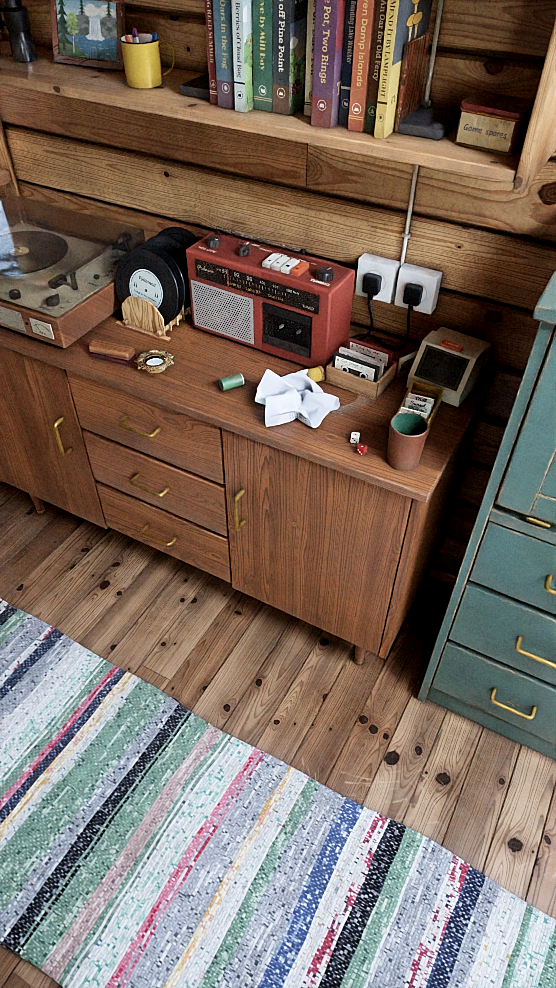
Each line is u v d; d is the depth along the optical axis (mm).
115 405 1494
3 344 1537
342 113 1123
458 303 1405
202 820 1504
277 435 1297
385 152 1073
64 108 1582
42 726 1657
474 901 1394
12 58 1431
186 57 1357
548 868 1442
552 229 1224
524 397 1014
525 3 1036
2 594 1939
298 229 1480
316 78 1083
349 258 1463
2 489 2236
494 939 1347
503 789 1558
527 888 1416
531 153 969
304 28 1115
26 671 1762
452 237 1323
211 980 1299
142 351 1495
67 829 1490
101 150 1607
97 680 1744
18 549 2056
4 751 1613
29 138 1691
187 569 2004
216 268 1404
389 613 1484
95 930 1357
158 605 1913
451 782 1569
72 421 1623
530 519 1152
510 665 1439
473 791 1554
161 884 1415
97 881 1419
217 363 1463
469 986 1293
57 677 1750
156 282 1480
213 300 1463
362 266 1423
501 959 1324
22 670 1764
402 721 1673
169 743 1627
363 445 1253
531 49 1069
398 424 1223
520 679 1453
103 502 1803
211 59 1162
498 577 1287
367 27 1010
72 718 1671
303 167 1383
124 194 1656
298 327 1419
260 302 1400
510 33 1069
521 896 1405
